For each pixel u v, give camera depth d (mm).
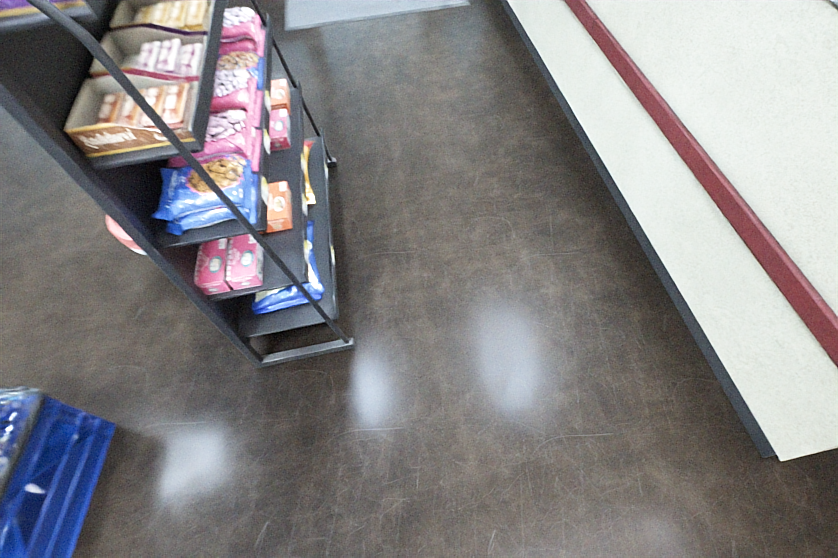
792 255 914
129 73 738
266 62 1129
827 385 885
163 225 877
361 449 1180
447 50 2240
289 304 1218
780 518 1057
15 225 1677
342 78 2137
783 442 1016
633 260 1486
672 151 1227
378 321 1392
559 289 1433
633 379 1259
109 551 1070
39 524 991
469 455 1161
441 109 1975
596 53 1530
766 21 885
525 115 1931
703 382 1247
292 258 1080
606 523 1064
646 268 1466
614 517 1071
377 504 1105
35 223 1679
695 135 1130
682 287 1282
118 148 682
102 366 1341
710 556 1020
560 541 1047
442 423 1210
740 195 1014
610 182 1647
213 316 1040
